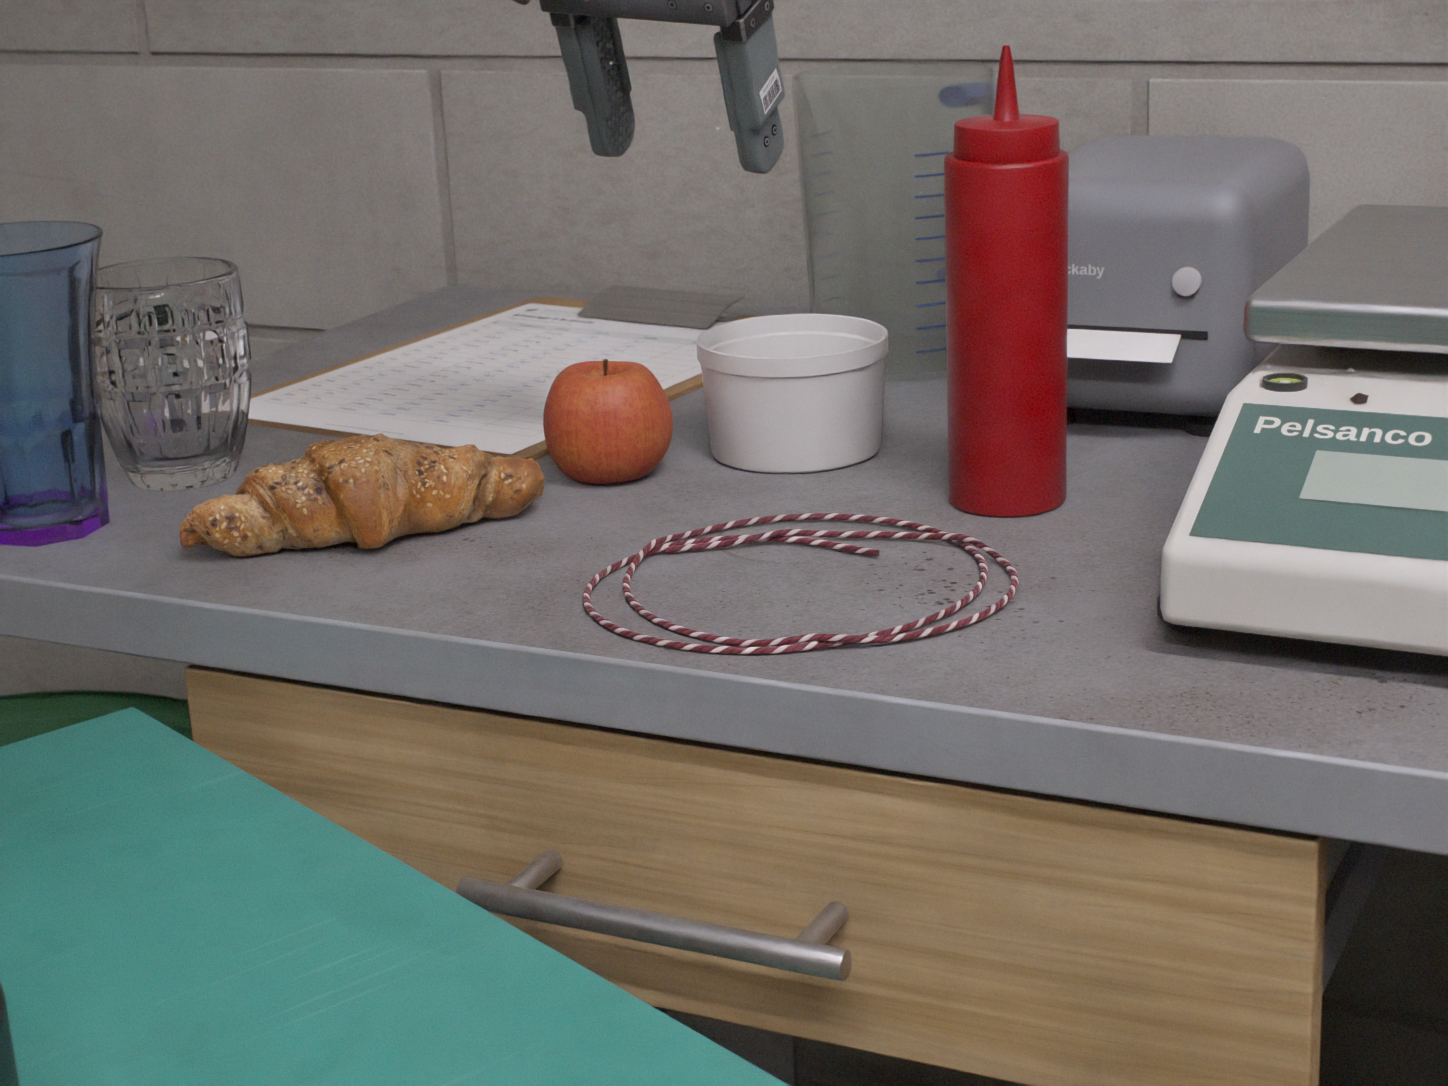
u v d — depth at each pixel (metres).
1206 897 0.818
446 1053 0.700
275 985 0.745
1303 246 1.226
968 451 1.041
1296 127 1.332
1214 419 1.154
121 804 0.887
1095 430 1.175
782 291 1.512
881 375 1.138
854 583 0.969
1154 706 0.827
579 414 1.099
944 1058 0.889
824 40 1.445
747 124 1.031
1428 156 1.305
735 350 1.183
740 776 0.891
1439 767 0.767
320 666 0.964
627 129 1.090
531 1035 0.708
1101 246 1.129
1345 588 0.830
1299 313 0.928
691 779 0.902
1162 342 1.124
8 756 0.938
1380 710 0.815
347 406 1.277
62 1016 0.733
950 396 1.045
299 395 1.306
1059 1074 0.868
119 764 0.924
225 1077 0.693
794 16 1.449
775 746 0.875
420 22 1.571
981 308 1.015
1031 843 0.843
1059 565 0.979
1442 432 0.875
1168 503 1.054
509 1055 0.697
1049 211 1.002
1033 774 0.829
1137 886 0.829
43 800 0.894
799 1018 0.914
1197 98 1.353
